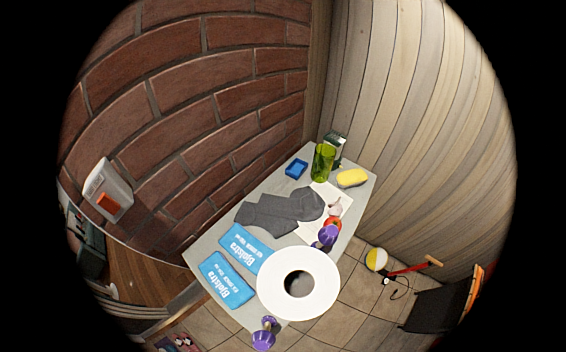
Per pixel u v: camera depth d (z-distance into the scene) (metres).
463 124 0.220
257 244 0.355
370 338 0.420
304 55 0.377
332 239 0.251
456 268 0.357
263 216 0.444
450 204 0.393
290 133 0.576
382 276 0.854
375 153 0.630
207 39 0.157
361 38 0.340
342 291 0.824
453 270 0.388
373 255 0.882
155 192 0.221
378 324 0.514
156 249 0.253
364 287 0.818
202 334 0.446
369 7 0.210
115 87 0.070
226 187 0.418
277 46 0.287
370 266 0.855
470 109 0.159
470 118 0.176
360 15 0.262
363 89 0.488
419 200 0.553
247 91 0.308
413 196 0.574
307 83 0.480
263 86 0.337
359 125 0.607
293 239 0.399
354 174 0.510
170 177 0.246
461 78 0.132
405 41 0.232
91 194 0.058
